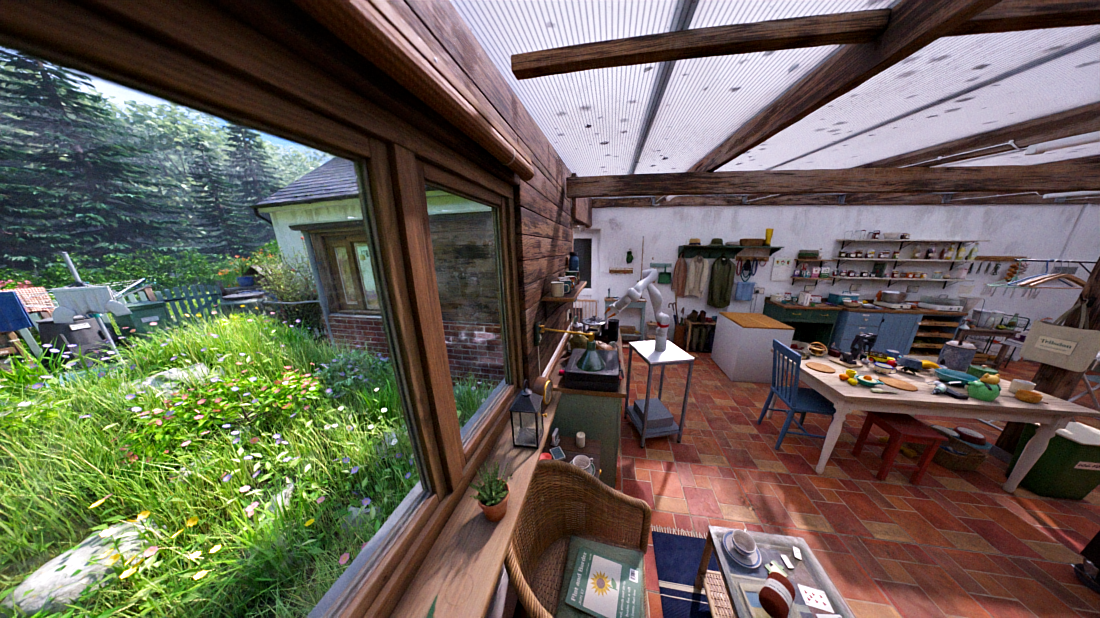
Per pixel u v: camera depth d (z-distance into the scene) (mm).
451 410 696
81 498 872
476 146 682
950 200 3154
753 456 2017
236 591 788
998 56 676
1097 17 487
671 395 2942
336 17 269
